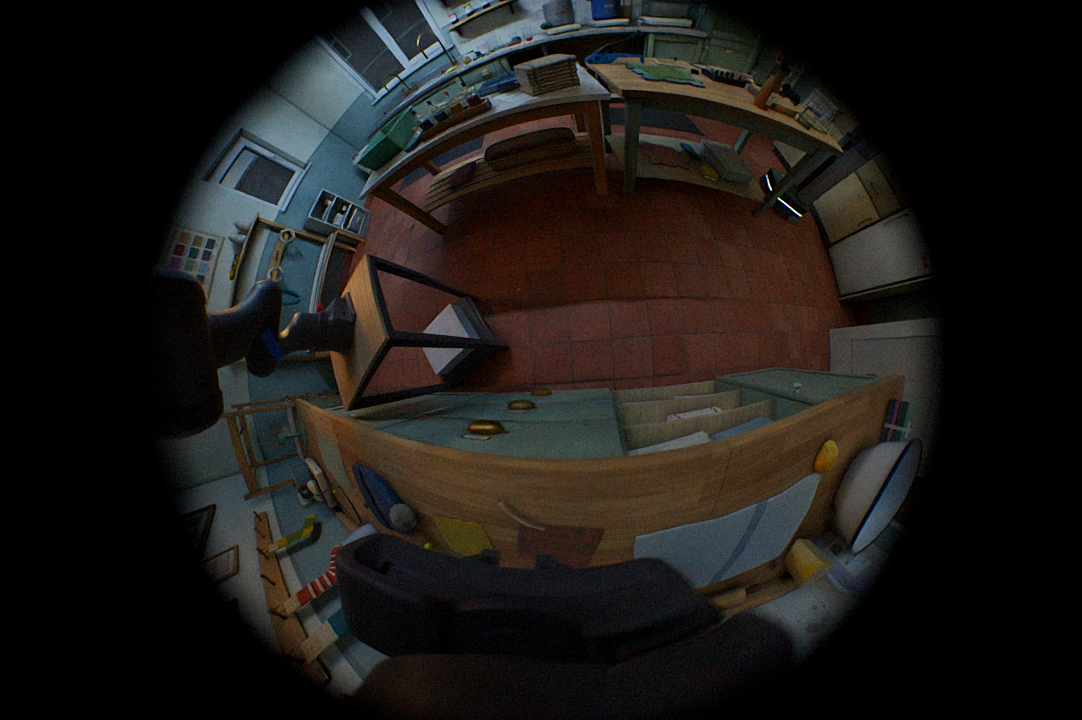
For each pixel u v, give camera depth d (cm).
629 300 107.2
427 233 139.0
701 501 20.8
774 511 14.9
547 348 118.2
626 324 108.1
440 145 49.8
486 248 125.5
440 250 134.8
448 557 8.4
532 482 26.8
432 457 30.9
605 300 110.2
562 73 21.2
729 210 81.9
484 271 125.9
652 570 7.0
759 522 15.9
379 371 153.8
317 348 35.8
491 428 45.8
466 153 131.6
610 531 24.3
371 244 163.5
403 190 153.7
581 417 55.2
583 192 109.4
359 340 46.7
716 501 20.1
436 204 105.6
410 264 142.7
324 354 130.6
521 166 90.9
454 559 8.3
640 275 105.1
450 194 102.9
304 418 61.1
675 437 47.4
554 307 116.6
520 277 120.5
